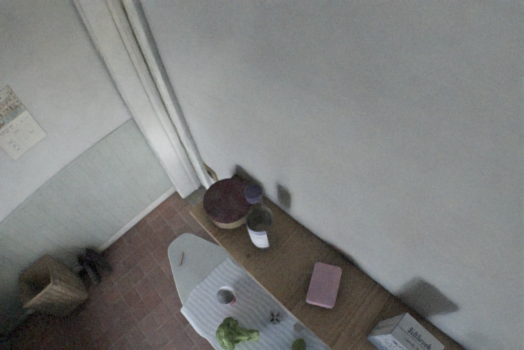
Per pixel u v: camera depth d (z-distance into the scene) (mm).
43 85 1183
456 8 136
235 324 869
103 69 1430
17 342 1614
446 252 303
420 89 207
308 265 576
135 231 2326
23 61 1020
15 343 1606
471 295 302
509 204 189
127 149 1907
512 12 106
